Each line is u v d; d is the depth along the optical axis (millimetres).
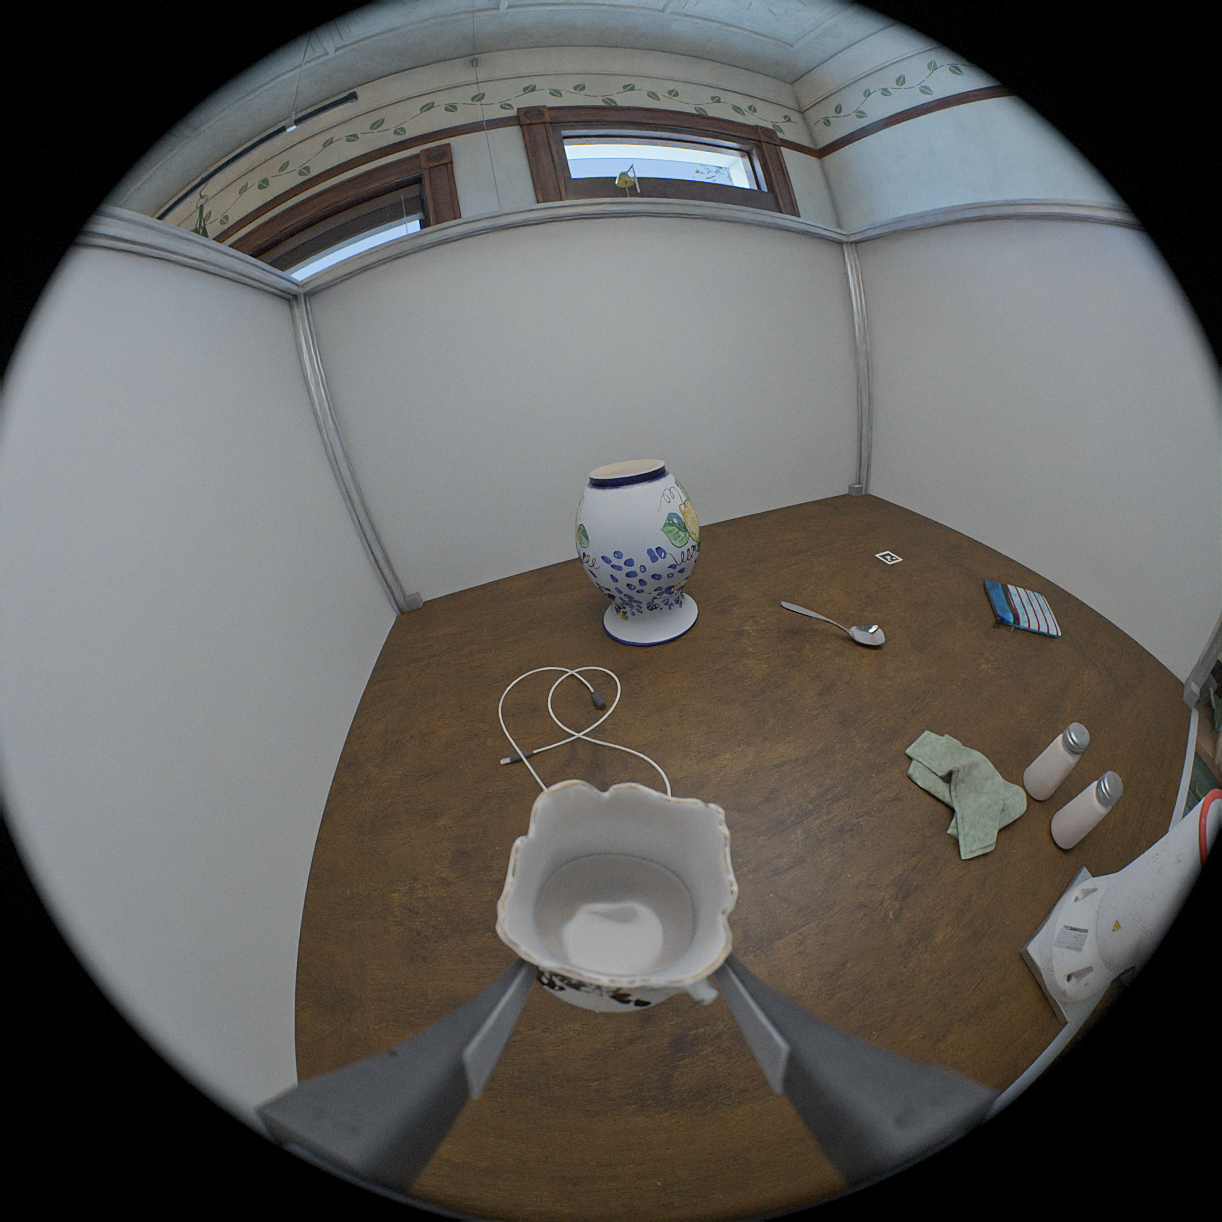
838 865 279
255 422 426
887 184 609
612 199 548
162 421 211
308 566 575
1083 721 247
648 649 650
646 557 548
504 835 385
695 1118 84
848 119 447
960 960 131
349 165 494
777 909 260
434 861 354
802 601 682
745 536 976
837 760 388
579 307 716
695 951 79
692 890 124
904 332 709
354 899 296
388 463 784
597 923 151
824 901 251
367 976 209
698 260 696
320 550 626
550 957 74
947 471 777
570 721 536
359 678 668
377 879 326
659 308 752
